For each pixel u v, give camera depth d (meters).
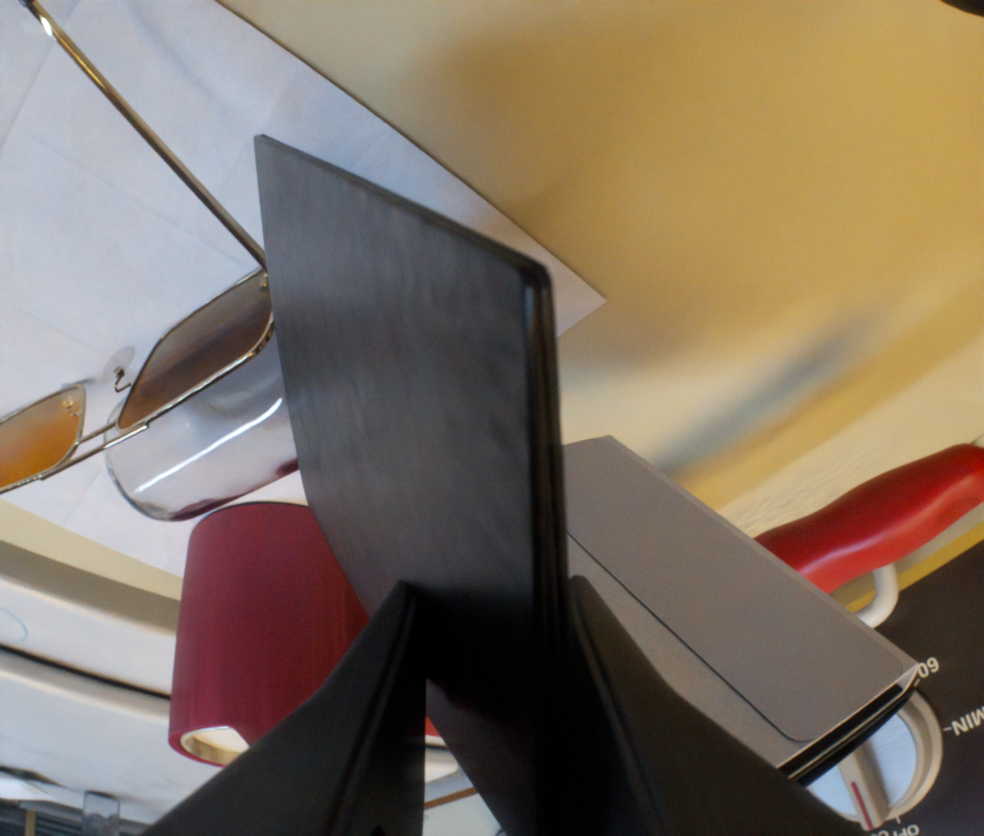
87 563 0.269
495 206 0.167
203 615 0.217
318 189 0.078
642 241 0.178
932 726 0.282
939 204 0.174
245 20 0.123
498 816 0.081
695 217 0.174
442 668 0.081
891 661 0.108
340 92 0.138
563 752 0.066
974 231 0.181
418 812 0.075
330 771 0.050
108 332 0.178
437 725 0.094
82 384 0.191
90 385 0.192
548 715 0.059
